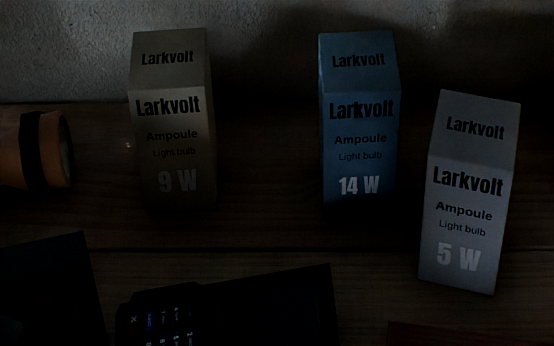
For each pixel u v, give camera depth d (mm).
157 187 789
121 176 836
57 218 809
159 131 752
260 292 706
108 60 873
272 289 706
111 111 887
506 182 666
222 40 855
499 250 707
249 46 858
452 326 725
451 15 830
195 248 784
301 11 833
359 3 826
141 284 762
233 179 828
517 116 692
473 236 706
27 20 848
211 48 861
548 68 860
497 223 692
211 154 770
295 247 779
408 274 757
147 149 763
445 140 680
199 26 846
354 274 759
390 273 758
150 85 730
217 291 709
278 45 856
